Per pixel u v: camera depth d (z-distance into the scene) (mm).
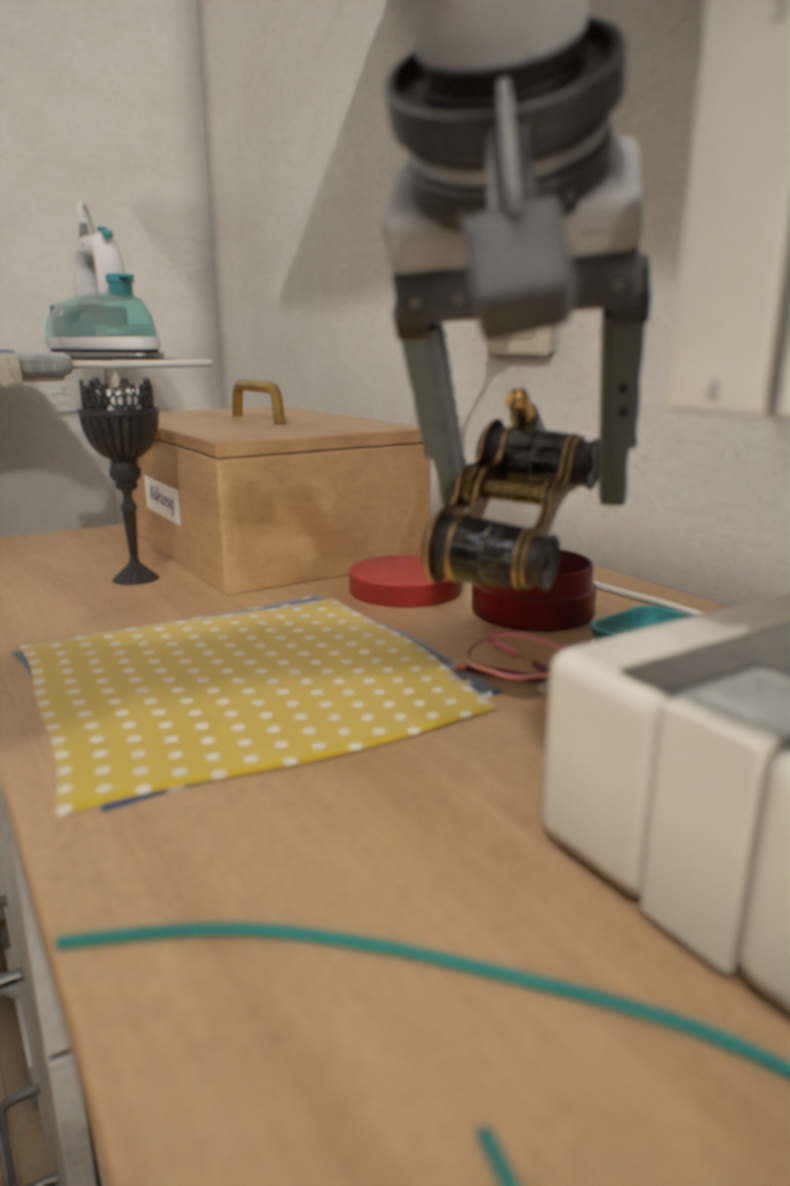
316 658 444
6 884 604
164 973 224
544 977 217
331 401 986
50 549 688
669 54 515
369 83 808
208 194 1220
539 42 208
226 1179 169
